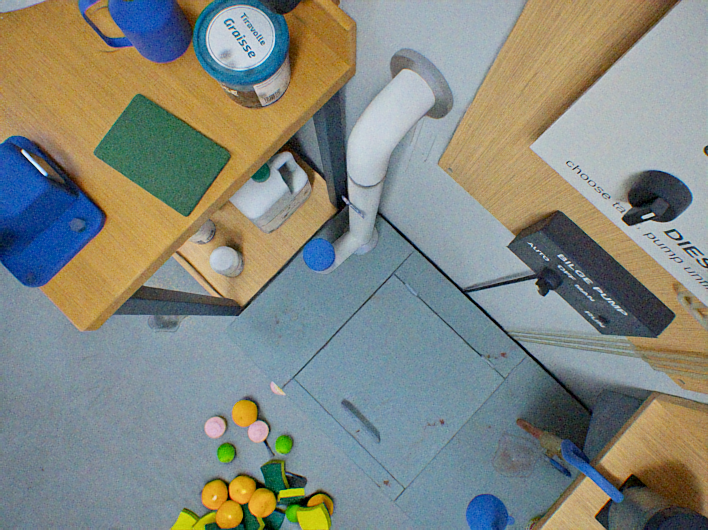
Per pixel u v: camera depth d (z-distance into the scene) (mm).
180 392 1458
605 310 519
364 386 1155
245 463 1436
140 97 608
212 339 1475
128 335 1477
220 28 535
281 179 1098
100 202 603
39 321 1483
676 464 721
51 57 624
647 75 247
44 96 618
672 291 452
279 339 1178
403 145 740
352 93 731
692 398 661
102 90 619
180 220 600
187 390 1459
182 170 598
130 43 606
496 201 595
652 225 341
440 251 1086
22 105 617
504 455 1147
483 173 561
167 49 595
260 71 530
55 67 622
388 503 1422
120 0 532
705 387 560
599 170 338
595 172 343
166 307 802
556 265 524
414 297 1178
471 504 1126
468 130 507
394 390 1154
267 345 1176
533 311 906
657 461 721
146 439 1444
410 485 1140
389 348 1165
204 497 1362
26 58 624
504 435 1152
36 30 628
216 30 535
